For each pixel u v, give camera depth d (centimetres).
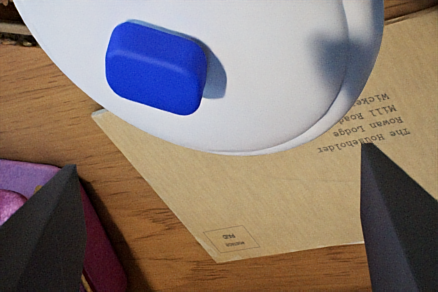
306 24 18.6
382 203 12.0
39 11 20.7
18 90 48.6
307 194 46.6
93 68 21.3
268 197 47.8
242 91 20.3
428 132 40.7
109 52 19.1
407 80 38.8
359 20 18.8
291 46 19.0
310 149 44.0
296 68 19.5
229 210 49.7
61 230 12.8
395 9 36.9
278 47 19.1
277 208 48.3
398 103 40.0
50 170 52.2
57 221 12.6
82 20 20.2
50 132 50.5
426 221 11.4
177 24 19.2
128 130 47.4
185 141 22.6
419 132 40.9
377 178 12.4
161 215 53.0
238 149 22.3
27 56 46.3
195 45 19.2
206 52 19.6
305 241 49.6
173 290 58.9
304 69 19.5
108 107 22.7
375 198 12.4
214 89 20.4
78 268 13.6
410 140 41.4
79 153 51.1
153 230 54.5
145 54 18.9
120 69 19.2
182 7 18.9
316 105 20.4
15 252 11.7
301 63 19.4
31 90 48.3
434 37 36.7
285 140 21.7
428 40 36.9
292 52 19.1
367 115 41.1
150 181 50.1
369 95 40.2
